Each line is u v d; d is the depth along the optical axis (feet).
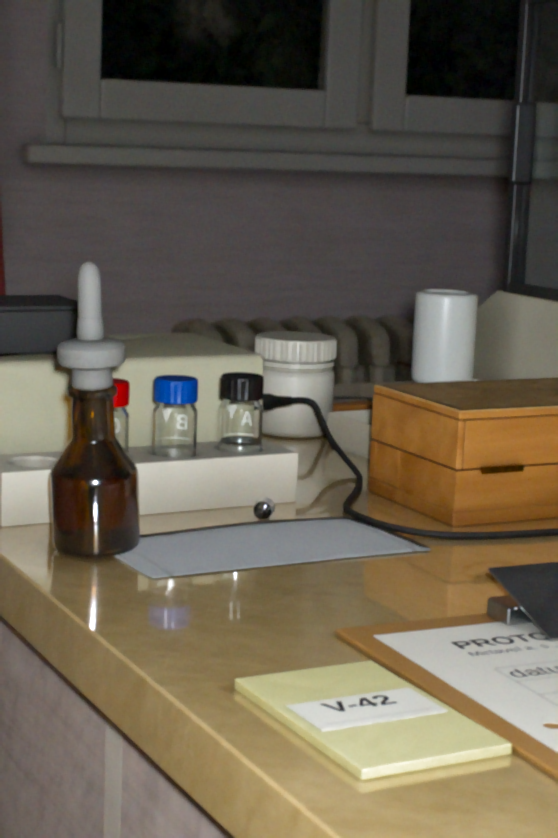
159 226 8.593
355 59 9.112
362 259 9.186
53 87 8.421
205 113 8.760
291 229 8.950
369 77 9.244
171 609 2.223
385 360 8.584
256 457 2.845
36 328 3.000
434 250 9.392
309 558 2.503
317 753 1.725
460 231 9.449
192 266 8.720
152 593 2.296
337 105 9.111
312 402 3.298
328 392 3.521
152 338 3.309
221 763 1.754
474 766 1.707
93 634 2.108
